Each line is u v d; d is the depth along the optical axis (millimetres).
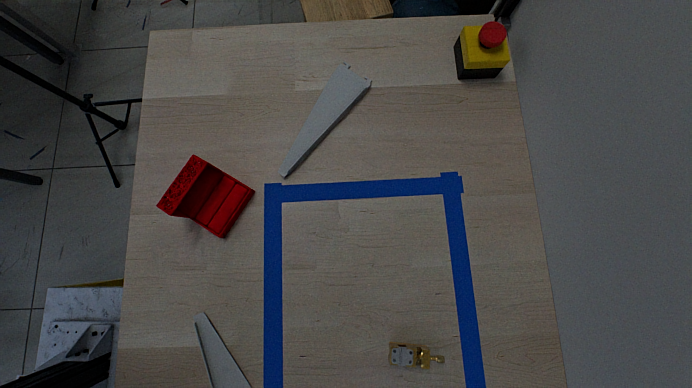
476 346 443
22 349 1186
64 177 1331
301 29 557
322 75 537
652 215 299
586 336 391
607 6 338
